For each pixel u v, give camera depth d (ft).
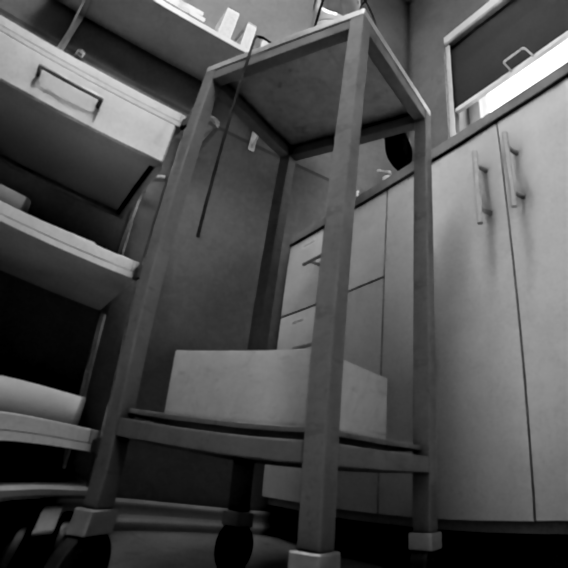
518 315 2.578
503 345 2.540
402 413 2.807
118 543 2.365
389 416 2.870
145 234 4.171
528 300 2.571
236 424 1.636
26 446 2.643
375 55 3.029
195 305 4.144
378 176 6.668
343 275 1.900
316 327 1.748
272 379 1.861
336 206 2.083
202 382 1.966
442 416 2.578
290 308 4.423
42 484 1.783
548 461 1.979
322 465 1.389
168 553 2.239
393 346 3.175
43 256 2.585
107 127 3.021
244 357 1.979
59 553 1.432
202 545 2.532
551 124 3.064
